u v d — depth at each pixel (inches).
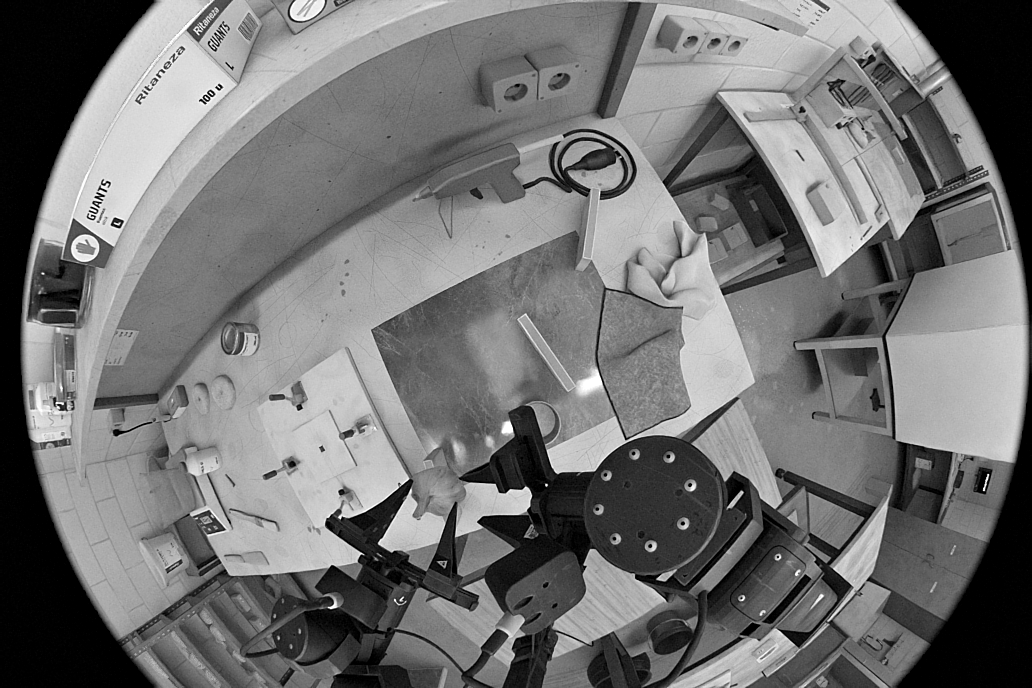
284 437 20.17
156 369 17.53
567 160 21.68
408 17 3.35
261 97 3.20
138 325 11.52
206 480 19.61
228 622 27.74
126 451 23.03
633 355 20.22
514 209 21.50
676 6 10.99
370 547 9.24
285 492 20.60
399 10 3.26
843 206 19.90
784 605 3.72
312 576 54.20
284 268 21.30
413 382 21.00
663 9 11.43
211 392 20.85
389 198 21.52
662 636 36.91
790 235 49.40
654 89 21.84
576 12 10.61
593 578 21.44
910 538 29.41
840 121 19.99
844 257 21.67
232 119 3.18
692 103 25.45
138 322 11.35
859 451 55.87
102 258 2.70
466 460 20.82
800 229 23.27
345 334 21.13
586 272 21.32
